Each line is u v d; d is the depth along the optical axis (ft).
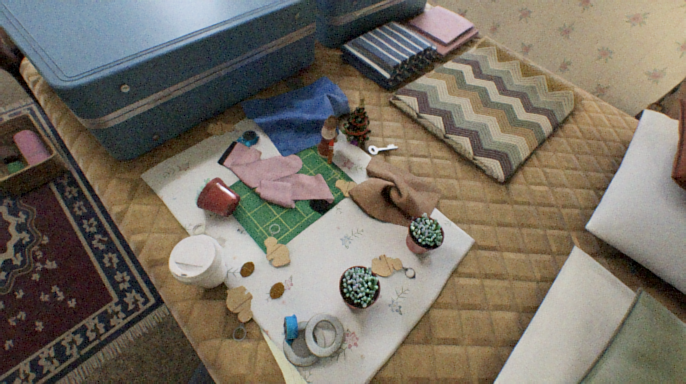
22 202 4.299
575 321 1.809
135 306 3.718
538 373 1.652
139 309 3.704
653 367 1.332
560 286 2.034
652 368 1.332
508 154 2.968
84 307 3.654
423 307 2.124
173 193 2.412
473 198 2.710
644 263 2.266
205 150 2.681
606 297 1.902
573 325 1.794
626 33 5.387
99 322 3.584
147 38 2.264
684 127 2.457
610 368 1.365
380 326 2.026
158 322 3.665
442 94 3.381
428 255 2.350
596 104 3.712
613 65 5.755
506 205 2.708
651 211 2.327
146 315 3.683
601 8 5.445
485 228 2.550
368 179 2.568
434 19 4.143
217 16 2.526
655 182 2.470
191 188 2.456
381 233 2.413
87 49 2.123
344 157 2.807
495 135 3.100
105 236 4.156
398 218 2.498
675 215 2.282
